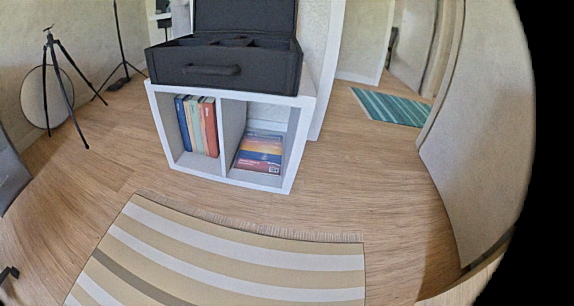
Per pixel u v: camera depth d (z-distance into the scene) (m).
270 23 0.659
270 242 0.524
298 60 0.391
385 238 0.450
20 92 0.710
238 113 0.813
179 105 0.730
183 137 0.831
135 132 1.068
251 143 0.898
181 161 0.820
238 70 0.423
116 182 0.721
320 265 0.428
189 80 0.491
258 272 0.433
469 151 0.347
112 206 0.607
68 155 0.830
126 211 0.594
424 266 0.264
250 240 0.534
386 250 0.406
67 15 1.019
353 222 0.549
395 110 1.298
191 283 0.394
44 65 0.732
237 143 0.885
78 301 0.210
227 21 0.696
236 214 0.631
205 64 0.453
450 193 0.421
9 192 0.377
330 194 0.681
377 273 0.343
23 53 0.679
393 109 1.313
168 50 0.455
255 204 0.669
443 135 0.576
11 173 0.422
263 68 0.422
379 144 0.932
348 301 0.290
